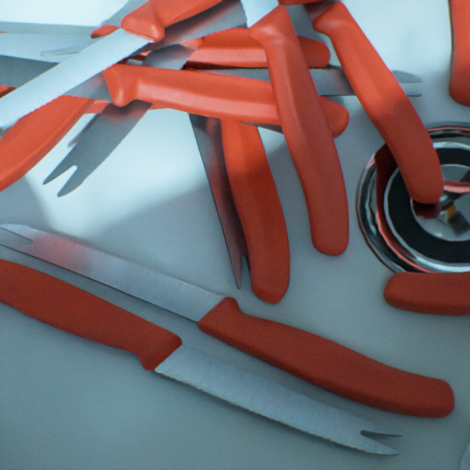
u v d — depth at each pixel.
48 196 0.605
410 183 0.580
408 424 0.548
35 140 0.562
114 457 0.546
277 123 0.585
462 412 0.549
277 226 0.580
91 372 0.564
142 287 0.574
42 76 0.557
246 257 0.581
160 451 0.546
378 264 0.582
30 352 0.569
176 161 0.611
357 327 0.569
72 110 0.571
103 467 0.544
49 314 0.564
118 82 0.563
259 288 0.561
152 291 0.573
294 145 0.572
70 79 0.557
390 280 0.566
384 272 0.580
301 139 0.571
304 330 0.569
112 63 0.565
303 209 0.597
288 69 0.569
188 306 0.569
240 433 0.549
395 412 0.546
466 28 0.622
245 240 0.586
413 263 0.581
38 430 0.553
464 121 0.615
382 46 0.636
